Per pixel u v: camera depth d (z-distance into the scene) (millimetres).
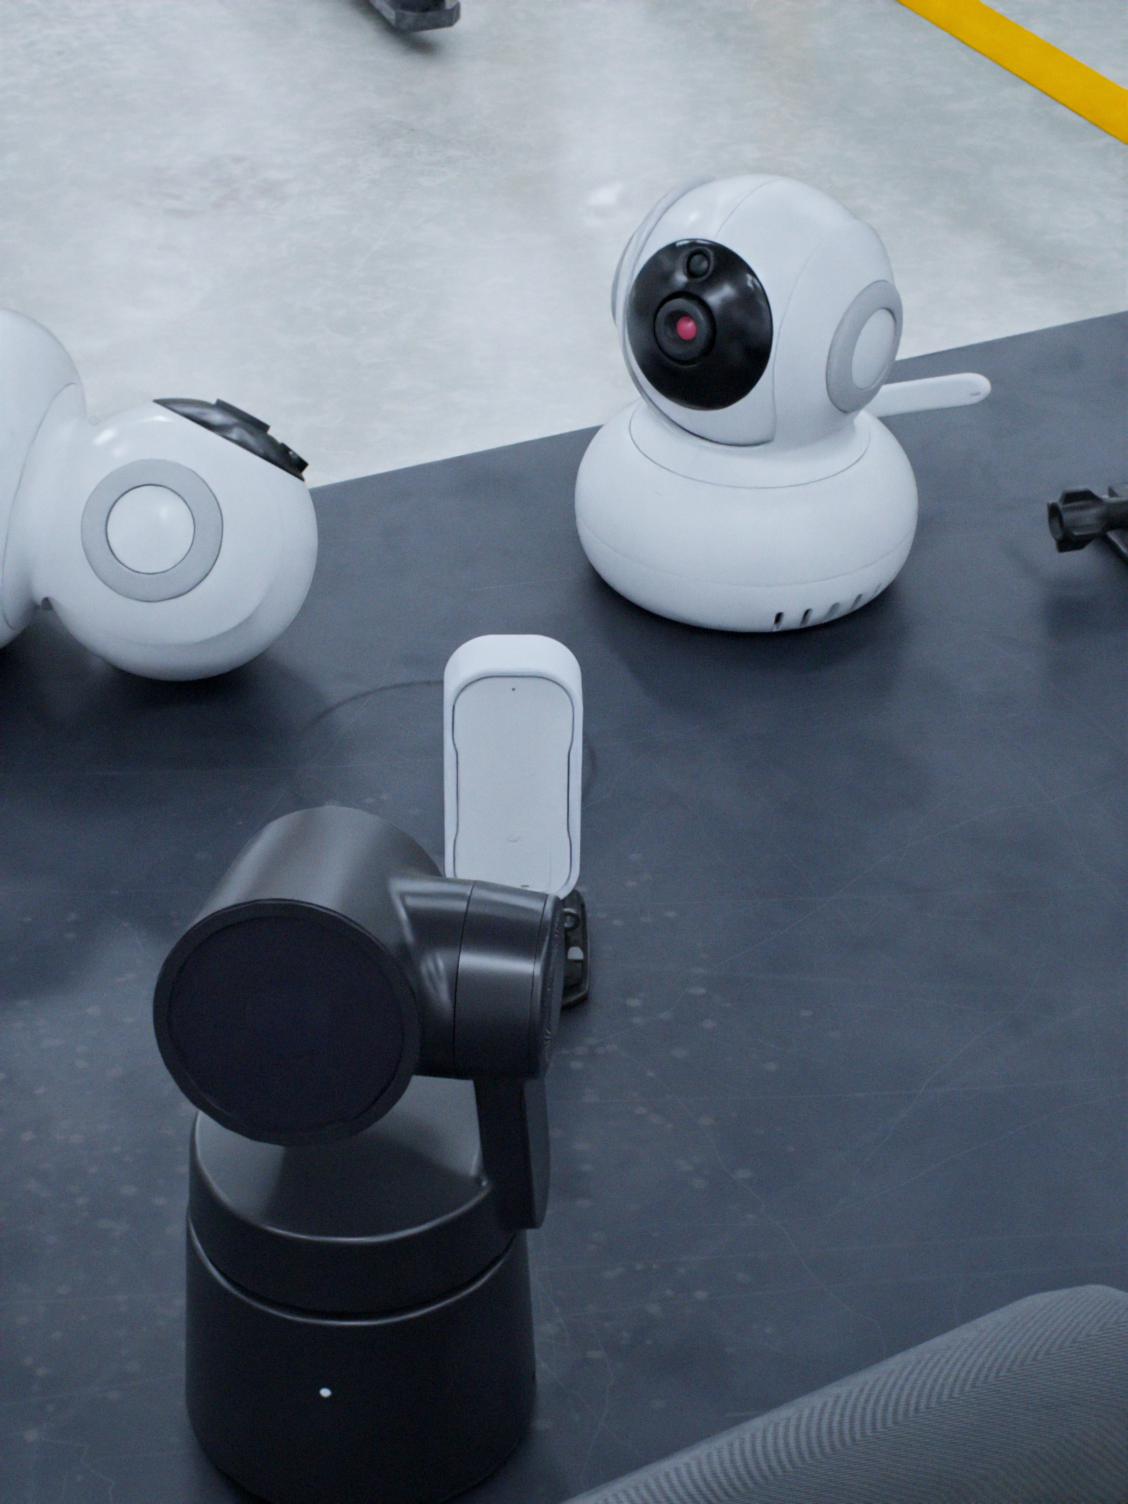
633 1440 616
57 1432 615
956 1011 731
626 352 857
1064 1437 471
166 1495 602
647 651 862
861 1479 466
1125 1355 487
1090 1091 707
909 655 862
